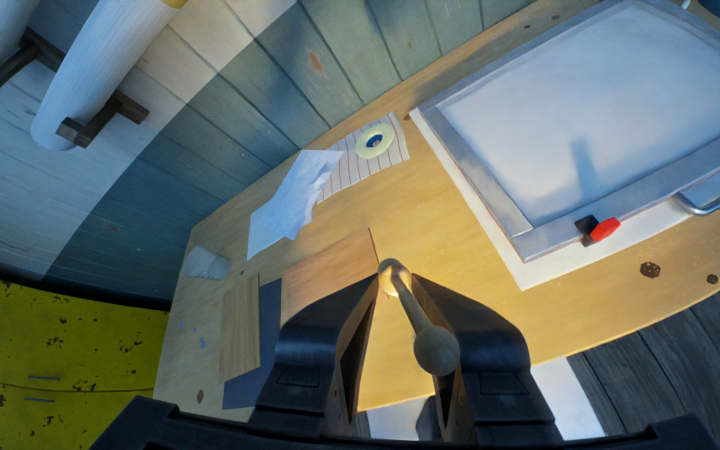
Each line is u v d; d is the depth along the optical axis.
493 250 0.355
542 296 0.298
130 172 0.710
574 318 0.270
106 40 0.336
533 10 0.555
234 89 0.606
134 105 0.548
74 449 0.753
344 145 0.678
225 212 0.872
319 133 0.778
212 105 0.622
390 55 0.634
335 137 0.724
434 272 0.385
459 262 0.373
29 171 0.593
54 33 0.385
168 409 0.054
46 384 0.785
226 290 0.646
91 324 1.043
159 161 0.710
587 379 0.774
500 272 0.337
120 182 0.728
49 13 0.351
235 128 0.692
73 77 0.358
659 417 0.619
